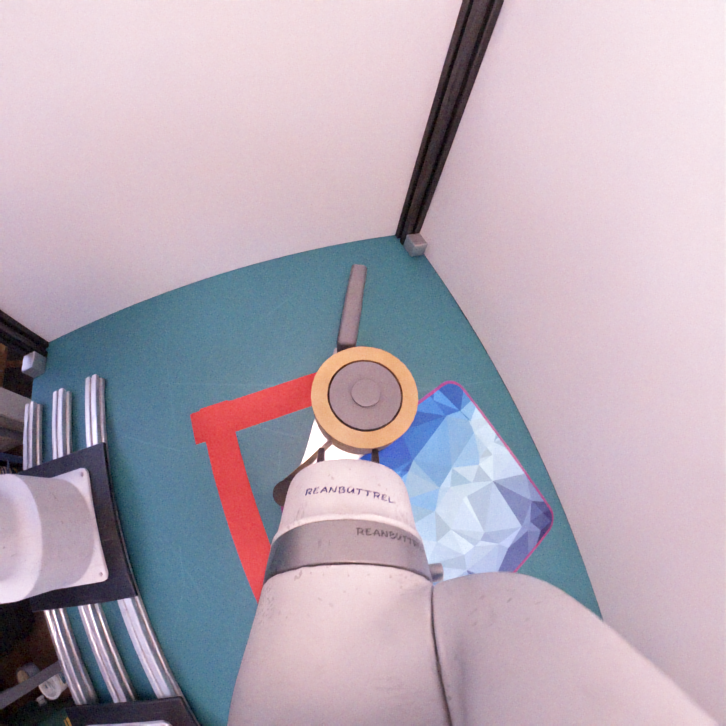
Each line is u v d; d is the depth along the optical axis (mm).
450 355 366
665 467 160
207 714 144
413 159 317
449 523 273
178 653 171
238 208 289
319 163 279
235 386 308
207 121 182
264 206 304
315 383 266
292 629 61
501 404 347
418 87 220
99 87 105
